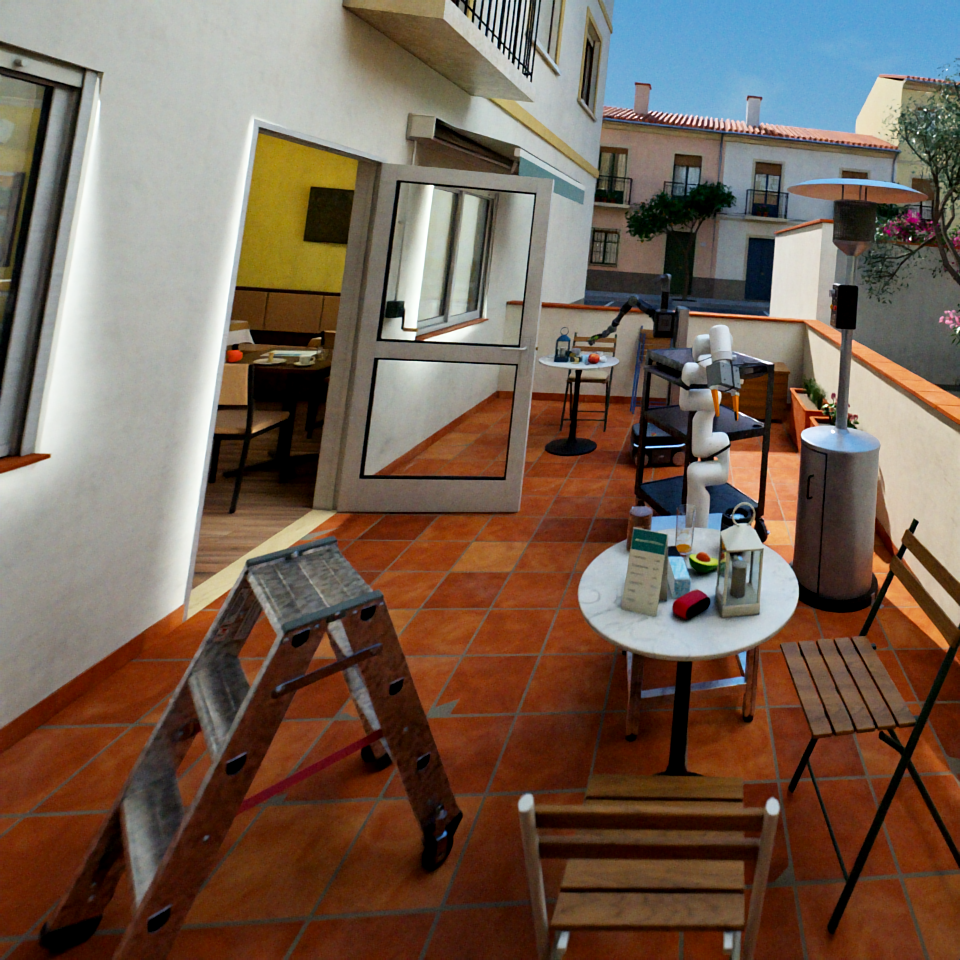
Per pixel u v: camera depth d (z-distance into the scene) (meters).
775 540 3.472
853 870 1.474
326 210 5.872
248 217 5.832
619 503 3.802
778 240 10.556
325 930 1.374
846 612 2.808
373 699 1.443
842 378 3.105
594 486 4.038
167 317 2.185
